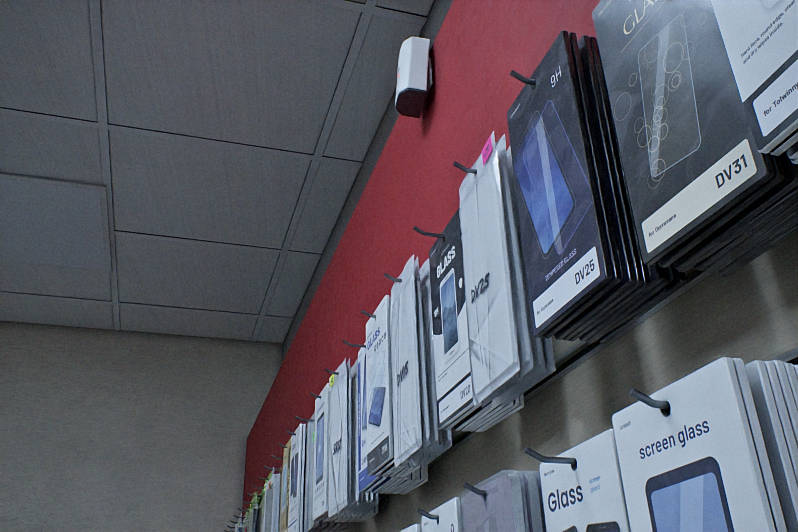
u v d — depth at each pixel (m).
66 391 3.146
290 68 1.885
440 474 0.892
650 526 0.350
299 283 2.971
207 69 1.879
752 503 0.291
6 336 3.176
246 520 2.014
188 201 2.416
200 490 3.124
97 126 2.061
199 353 3.389
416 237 1.161
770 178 0.327
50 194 2.333
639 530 0.358
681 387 0.340
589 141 0.457
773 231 0.369
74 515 2.944
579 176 0.452
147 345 3.336
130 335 3.334
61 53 1.815
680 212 0.376
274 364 3.470
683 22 0.393
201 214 2.489
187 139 2.125
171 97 1.968
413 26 1.774
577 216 0.449
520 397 0.620
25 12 1.698
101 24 1.753
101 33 1.758
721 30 0.342
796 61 0.295
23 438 3.016
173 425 3.211
